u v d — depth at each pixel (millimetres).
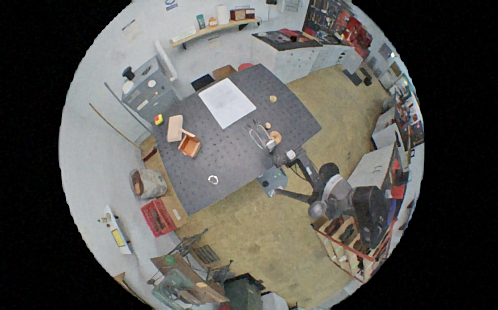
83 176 342
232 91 949
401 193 317
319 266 1039
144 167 1522
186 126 879
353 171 1431
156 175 1325
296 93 1803
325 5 532
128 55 517
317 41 1108
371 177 840
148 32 469
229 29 925
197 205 734
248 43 1242
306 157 511
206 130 865
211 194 754
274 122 869
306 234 1256
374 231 84
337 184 206
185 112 912
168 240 1072
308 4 620
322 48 1222
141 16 253
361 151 1520
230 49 1225
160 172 1460
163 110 1041
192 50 976
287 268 1106
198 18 572
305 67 1540
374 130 1504
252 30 1047
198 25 657
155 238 902
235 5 617
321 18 889
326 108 1732
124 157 1144
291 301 760
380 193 104
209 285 517
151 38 551
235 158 810
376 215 94
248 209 1392
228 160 808
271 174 1337
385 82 1849
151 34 511
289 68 1399
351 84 1947
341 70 2072
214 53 1172
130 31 312
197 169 796
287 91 944
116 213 602
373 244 73
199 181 776
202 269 1097
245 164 799
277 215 1359
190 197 748
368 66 2468
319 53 1338
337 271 898
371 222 94
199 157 817
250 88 953
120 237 393
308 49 1122
